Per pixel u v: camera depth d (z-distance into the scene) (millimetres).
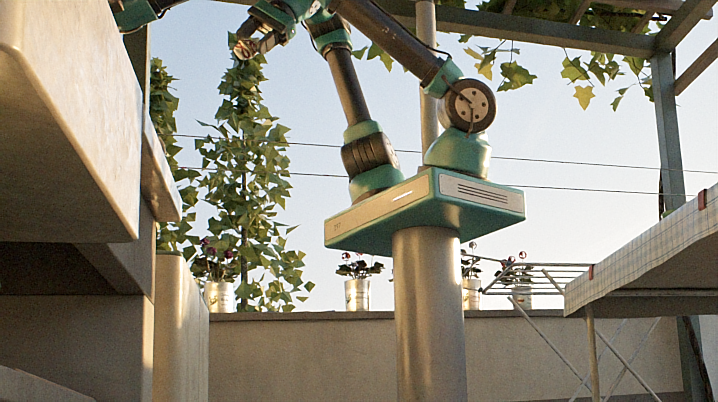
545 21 4396
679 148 4582
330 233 1966
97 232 1206
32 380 957
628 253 2173
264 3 1803
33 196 1039
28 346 1522
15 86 757
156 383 1968
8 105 792
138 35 3530
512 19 4314
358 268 3993
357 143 2075
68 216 1125
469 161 1794
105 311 1586
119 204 1120
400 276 1864
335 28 2200
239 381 3540
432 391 1798
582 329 4263
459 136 1785
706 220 1766
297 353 3662
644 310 2807
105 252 1312
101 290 1590
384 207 1811
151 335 1687
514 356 4078
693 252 2271
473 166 1802
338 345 3742
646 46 4638
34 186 1005
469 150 1792
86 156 938
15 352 1512
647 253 2048
